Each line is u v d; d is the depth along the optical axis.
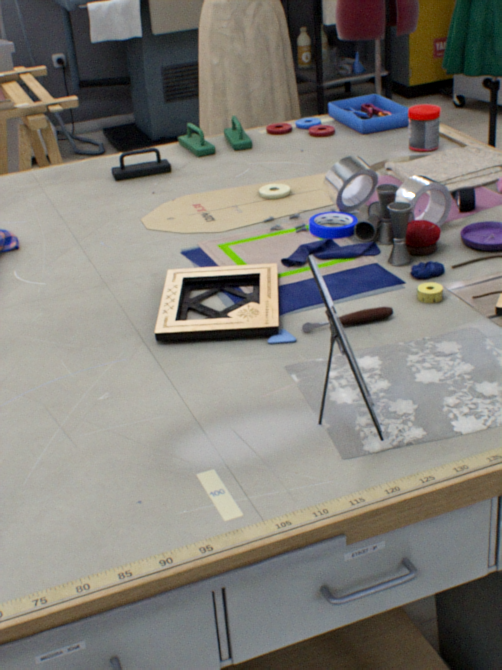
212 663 1.270
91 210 2.228
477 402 1.412
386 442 1.348
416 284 1.772
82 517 1.255
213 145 2.515
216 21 3.760
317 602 1.295
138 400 1.494
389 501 1.237
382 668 1.957
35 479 1.334
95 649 1.188
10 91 3.777
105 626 1.137
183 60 5.395
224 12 3.744
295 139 2.580
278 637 1.295
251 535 1.199
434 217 1.980
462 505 1.281
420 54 5.959
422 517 1.263
